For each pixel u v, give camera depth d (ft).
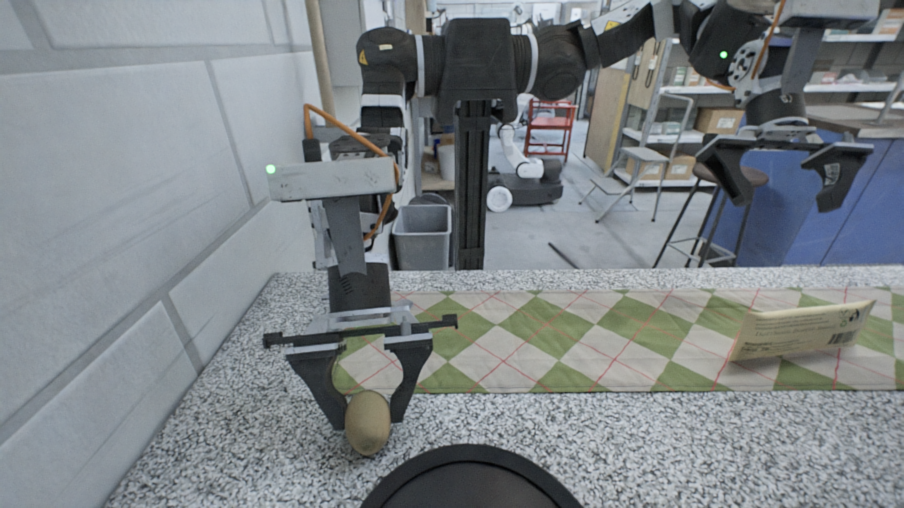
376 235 1.173
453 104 2.134
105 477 0.986
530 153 14.083
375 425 0.994
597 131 13.190
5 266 0.768
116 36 1.034
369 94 1.846
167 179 1.215
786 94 1.450
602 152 12.783
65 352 0.886
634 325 1.526
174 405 1.236
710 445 1.075
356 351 1.416
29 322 0.810
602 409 1.184
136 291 1.089
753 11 1.576
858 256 5.856
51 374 0.854
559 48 2.098
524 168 10.074
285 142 2.102
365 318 1.071
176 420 1.167
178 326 1.265
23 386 0.798
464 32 1.960
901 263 5.922
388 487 0.923
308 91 2.462
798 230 5.644
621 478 0.997
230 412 1.190
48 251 0.851
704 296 1.693
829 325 1.300
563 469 1.020
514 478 0.949
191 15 1.341
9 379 0.772
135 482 1.003
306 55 2.434
